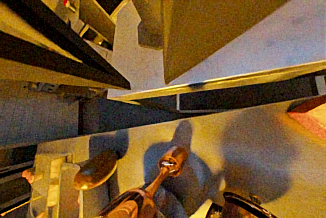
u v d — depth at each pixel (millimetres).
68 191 235
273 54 101
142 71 203
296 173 92
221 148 126
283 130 100
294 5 98
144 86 194
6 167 1039
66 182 238
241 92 821
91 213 180
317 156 88
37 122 1739
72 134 2123
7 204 975
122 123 1585
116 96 241
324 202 83
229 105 852
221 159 124
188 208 136
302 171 91
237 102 826
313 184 87
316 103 83
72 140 386
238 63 116
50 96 2024
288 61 94
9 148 1093
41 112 1827
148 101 406
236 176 114
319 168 86
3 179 1001
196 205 131
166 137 170
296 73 109
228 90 873
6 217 942
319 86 535
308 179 88
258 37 109
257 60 107
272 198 98
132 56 229
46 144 584
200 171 135
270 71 103
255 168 107
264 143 106
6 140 1414
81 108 2472
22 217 1010
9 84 1616
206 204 126
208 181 128
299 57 91
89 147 307
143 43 201
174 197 128
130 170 203
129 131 221
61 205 219
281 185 96
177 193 147
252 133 113
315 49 87
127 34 255
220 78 124
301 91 651
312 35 89
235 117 123
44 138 1745
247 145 113
